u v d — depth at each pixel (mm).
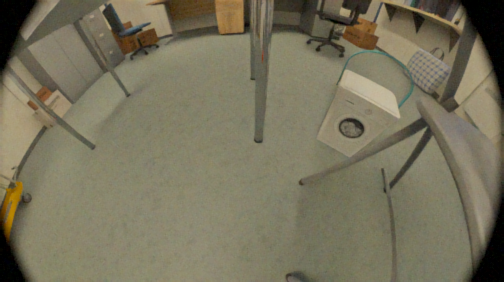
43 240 282
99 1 310
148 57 1532
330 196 481
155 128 706
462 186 52
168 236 413
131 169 563
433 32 752
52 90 831
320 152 592
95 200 464
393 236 217
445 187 415
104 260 327
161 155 604
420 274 239
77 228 375
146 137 672
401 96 917
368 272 307
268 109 753
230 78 961
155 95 903
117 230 404
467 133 80
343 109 431
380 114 343
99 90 1151
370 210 432
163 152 614
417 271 251
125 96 957
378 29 1725
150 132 691
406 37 1223
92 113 882
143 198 488
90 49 1133
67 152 639
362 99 354
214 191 510
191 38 1870
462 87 602
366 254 345
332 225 421
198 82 954
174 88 933
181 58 1308
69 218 392
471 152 62
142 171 558
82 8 262
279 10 1830
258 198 492
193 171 557
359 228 401
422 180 466
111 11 886
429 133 170
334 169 358
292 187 510
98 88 1196
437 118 92
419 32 966
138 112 804
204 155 599
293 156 585
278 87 879
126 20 1704
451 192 389
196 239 413
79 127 791
